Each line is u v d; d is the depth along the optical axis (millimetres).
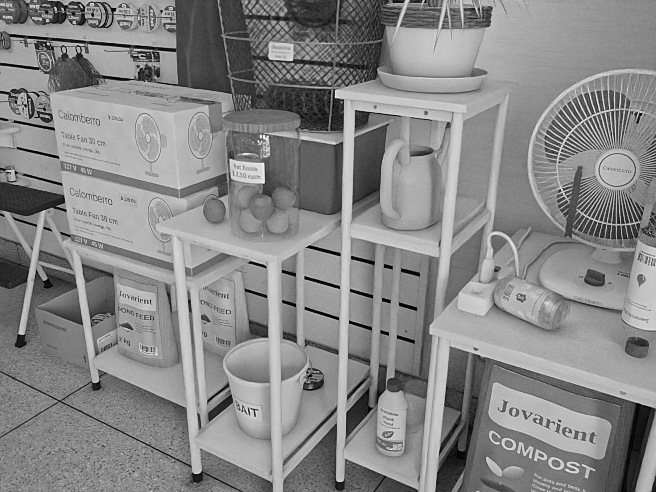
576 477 1192
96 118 1619
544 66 1462
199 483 1665
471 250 1711
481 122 1582
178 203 1562
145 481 1669
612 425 1134
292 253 1286
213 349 2011
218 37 1683
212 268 1677
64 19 2186
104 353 2008
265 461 1529
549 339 1080
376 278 1754
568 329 1111
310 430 1637
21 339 2251
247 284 2168
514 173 1581
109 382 2070
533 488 1236
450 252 1263
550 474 1209
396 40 1235
